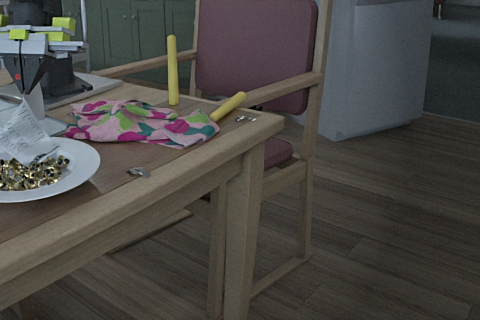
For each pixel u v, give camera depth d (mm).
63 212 676
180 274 1663
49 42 744
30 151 805
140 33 3857
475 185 1907
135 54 3957
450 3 6952
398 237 1666
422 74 2455
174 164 786
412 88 2466
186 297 1546
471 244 1542
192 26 3437
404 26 2325
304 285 1515
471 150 2223
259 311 1436
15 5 762
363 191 2014
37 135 825
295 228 1830
